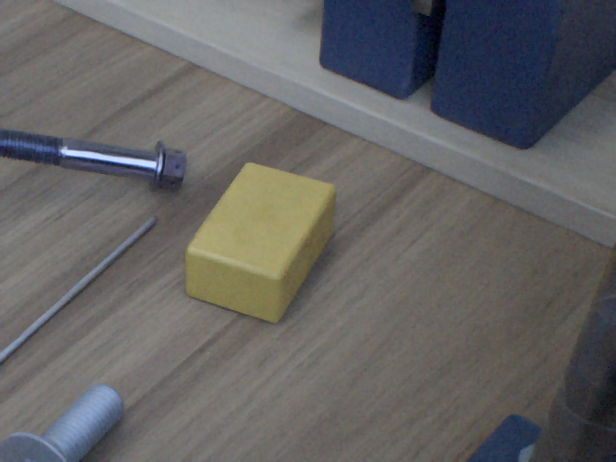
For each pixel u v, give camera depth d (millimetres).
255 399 323
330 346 334
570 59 355
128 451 314
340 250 362
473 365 325
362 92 397
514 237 359
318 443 311
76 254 370
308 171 389
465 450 306
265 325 342
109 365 336
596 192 353
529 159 366
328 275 354
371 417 316
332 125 405
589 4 344
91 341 343
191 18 437
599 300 179
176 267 362
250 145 401
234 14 437
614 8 361
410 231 365
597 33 361
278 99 416
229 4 442
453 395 318
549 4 332
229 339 340
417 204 373
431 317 339
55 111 424
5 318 353
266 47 420
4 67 447
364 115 391
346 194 380
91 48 451
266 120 410
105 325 348
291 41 421
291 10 436
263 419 318
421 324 337
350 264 357
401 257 357
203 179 391
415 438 310
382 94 395
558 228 360
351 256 359
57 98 430
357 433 312
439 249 358
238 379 329
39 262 369
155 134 410
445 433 310
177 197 385
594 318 181
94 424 306
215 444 314
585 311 336
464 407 315
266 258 333
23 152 374
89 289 359
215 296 345
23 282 363
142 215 381
